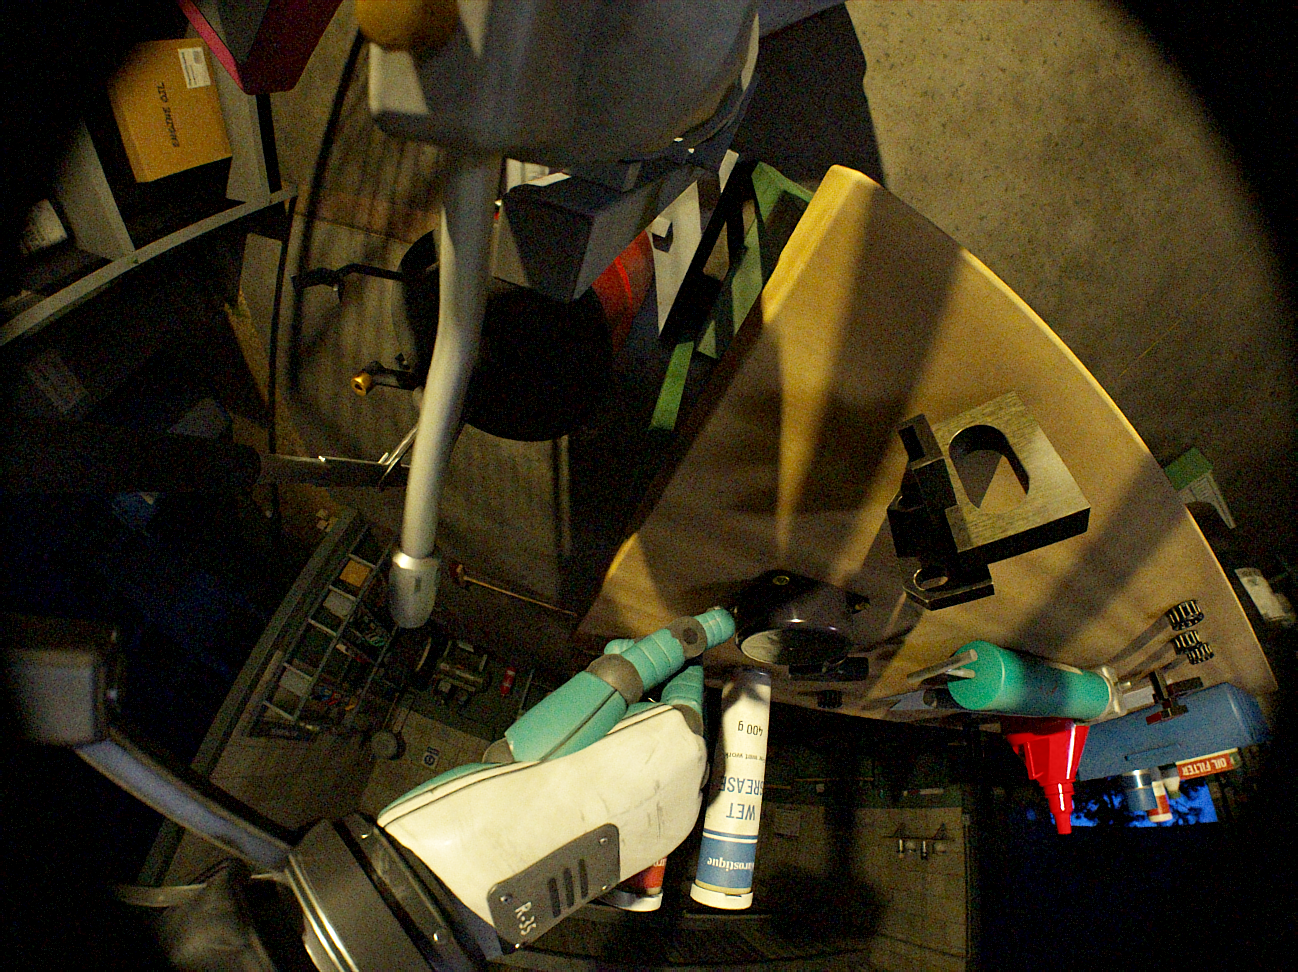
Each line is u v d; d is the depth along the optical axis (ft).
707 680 1.510
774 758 18.484
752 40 0.237
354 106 2.195
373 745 11.161
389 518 7.987
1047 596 0.681
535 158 0.210
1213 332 1.769
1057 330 2.494
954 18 1.250
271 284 3.734
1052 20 1.007
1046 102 1.382
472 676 15.416
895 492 0.561
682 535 0.757
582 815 0.277
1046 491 0.299
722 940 9.278
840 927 9.326
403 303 1.390
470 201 0.180
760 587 0.822
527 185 0.310
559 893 0.243
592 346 1.420
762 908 12.504
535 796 0.271
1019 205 1.952
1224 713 0.909
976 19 1.203
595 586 1.173
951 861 7.642
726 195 2.576
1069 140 1.480
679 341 2.891
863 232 0.317
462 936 0.172
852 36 1.541
